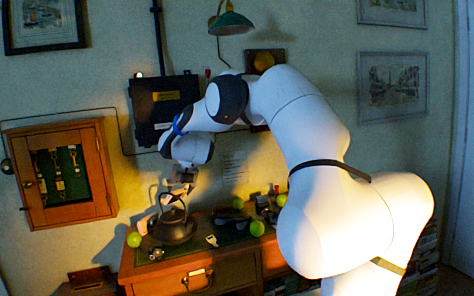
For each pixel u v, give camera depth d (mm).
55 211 933
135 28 1014
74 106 985
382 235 309
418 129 1625
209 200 1232
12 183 945
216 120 534
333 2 1282
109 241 1109
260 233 935
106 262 1117
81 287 1036
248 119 524
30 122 939
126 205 1111
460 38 1582
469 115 1626
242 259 914
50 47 906
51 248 1030
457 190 1756
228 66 1161
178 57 1087
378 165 1551
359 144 1476
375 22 1366
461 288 1610
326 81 1339
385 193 334
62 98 966
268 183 1322
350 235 290
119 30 996
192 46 1098
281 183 1347
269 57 1151
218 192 1241
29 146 872
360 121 1428
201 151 864
